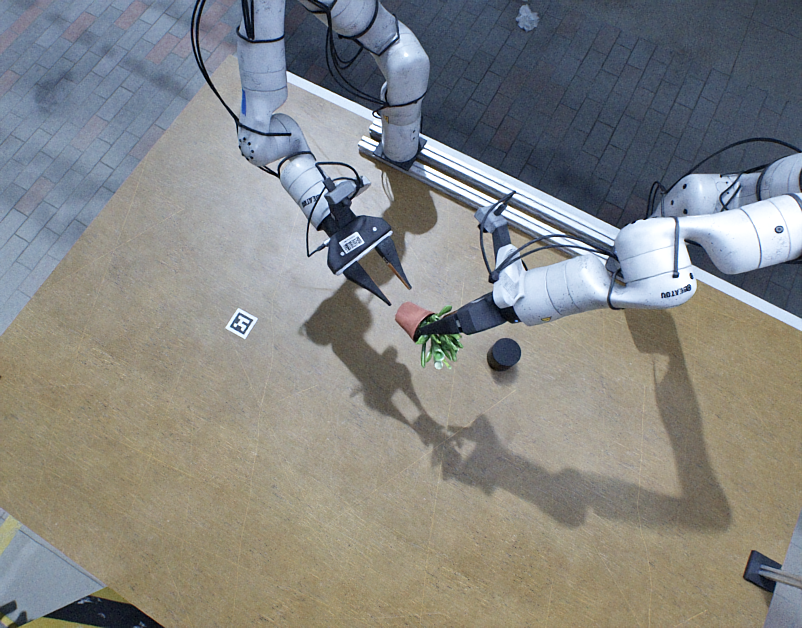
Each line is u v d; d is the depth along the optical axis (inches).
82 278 46.38
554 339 44.07
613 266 44.50
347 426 42.10
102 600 41.39
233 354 44.05
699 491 40.13
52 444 41.94
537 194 48.47
